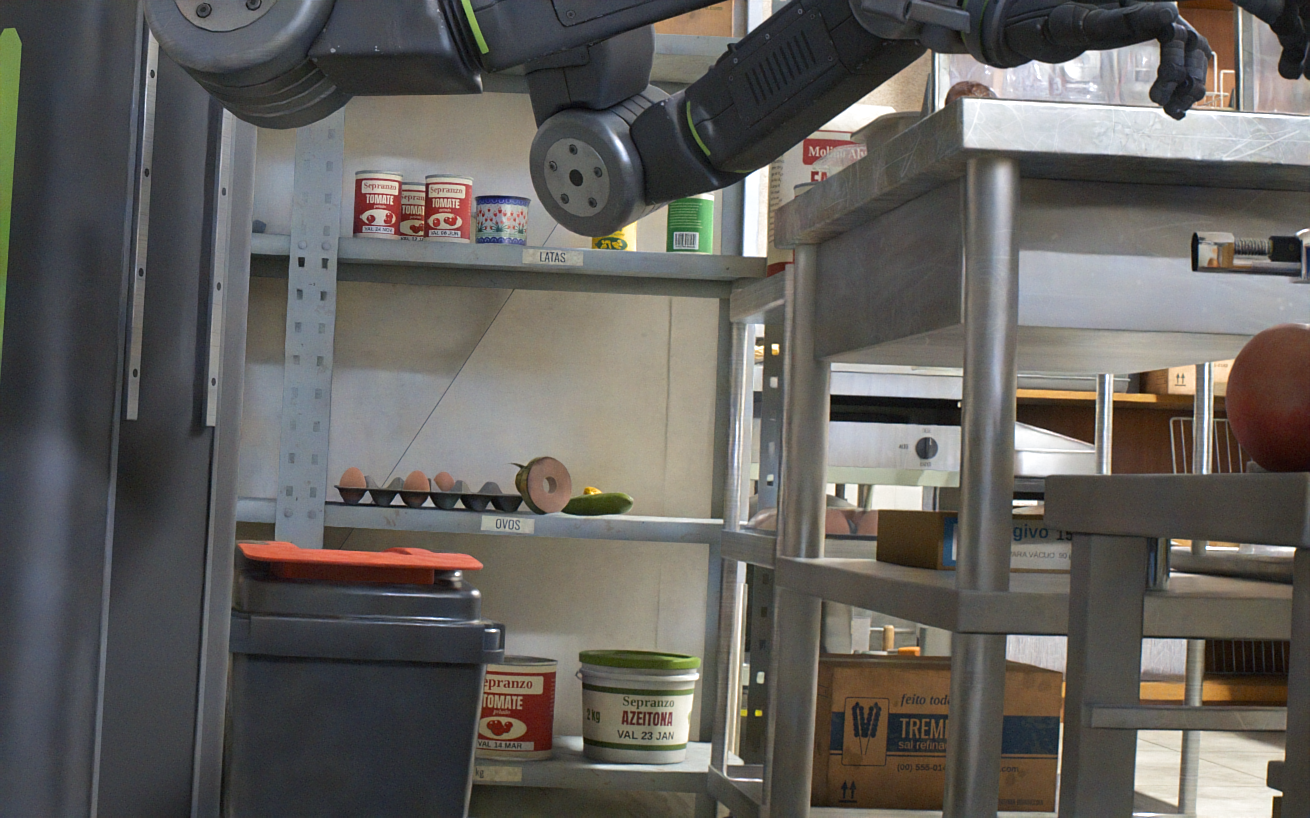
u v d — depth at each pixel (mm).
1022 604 1499
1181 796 2816
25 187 1343
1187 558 2016
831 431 4120
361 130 4002
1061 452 5807
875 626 5789
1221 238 1302
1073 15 1252
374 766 2158
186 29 1059
